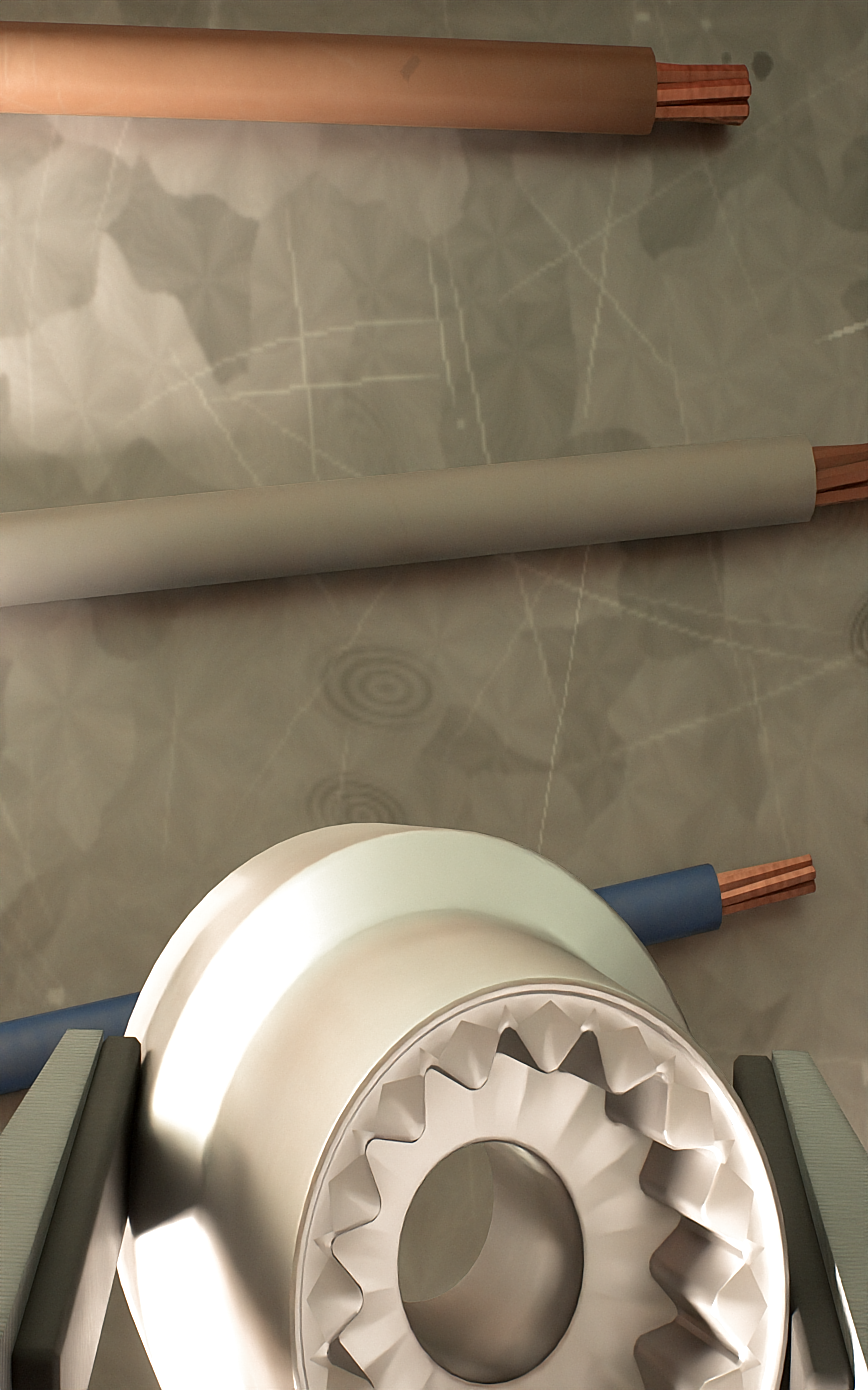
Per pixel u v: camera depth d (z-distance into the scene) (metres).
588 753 0.434
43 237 0.430
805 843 0.439
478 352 0.441
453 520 0.425
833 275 0.454
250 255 0.436
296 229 0.438
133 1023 0.157
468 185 0.444
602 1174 0.130
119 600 0.424
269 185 0.438
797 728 0.441
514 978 0.119
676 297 0.448
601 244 0.447
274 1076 0.130
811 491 0.437
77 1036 0.146
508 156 0.446
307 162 0.440
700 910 0.426
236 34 0.431
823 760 0.441
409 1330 0.128
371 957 0.132
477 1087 0.119
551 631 0.436
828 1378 0.116
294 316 0.436
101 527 0.414
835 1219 0.127
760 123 0.455
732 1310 0.121
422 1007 0.119
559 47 0.441
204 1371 0.138
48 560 0.412
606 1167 0.130
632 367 0.445
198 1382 0.138
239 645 0.427
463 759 0.431
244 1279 0.126
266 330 0.435
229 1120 0.135
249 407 0.432
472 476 0.427
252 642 0.427
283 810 0.424
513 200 0.445
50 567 0.412
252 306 0.435
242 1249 0.127
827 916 0.438
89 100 0.426
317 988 0.134
